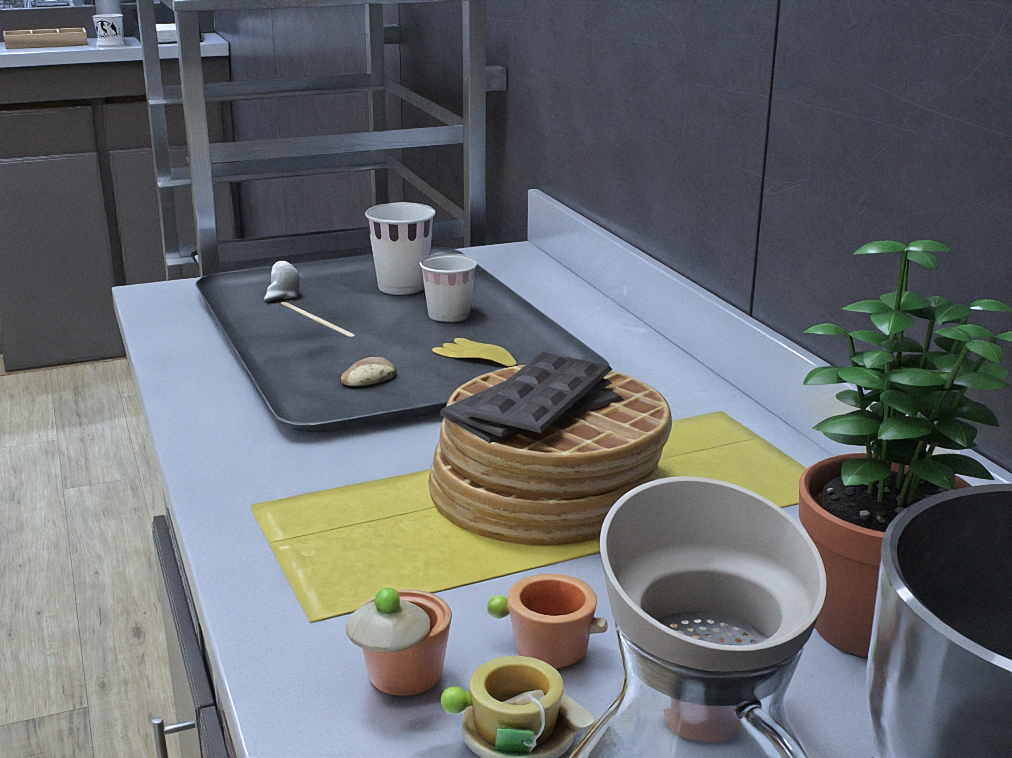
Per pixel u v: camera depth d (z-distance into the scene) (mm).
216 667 756
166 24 3839
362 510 928
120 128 3750
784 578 436
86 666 2358
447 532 897
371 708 711
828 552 738
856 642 753
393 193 2231
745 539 448
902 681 524
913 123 888
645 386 966
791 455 1019
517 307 1330
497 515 874
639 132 1293
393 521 912
